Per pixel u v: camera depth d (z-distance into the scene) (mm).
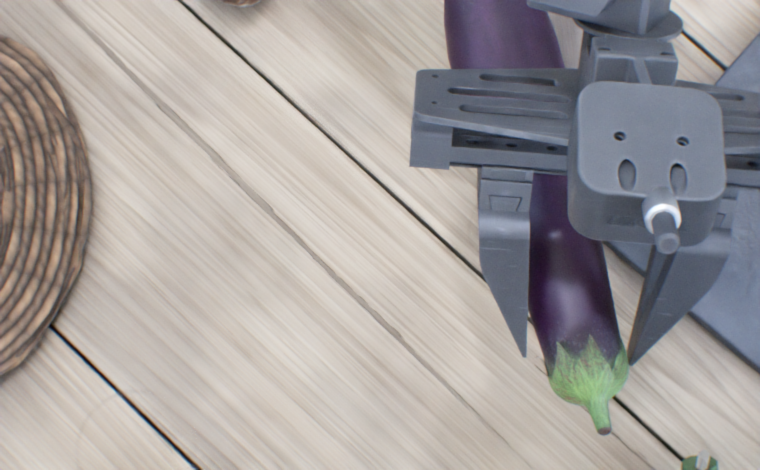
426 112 623
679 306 664
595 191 533
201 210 914
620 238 550
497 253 647
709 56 936
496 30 724
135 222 913
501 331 899
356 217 913
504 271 655
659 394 891
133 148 921
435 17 937
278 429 888
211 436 888
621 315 900
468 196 915
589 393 680
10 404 892
